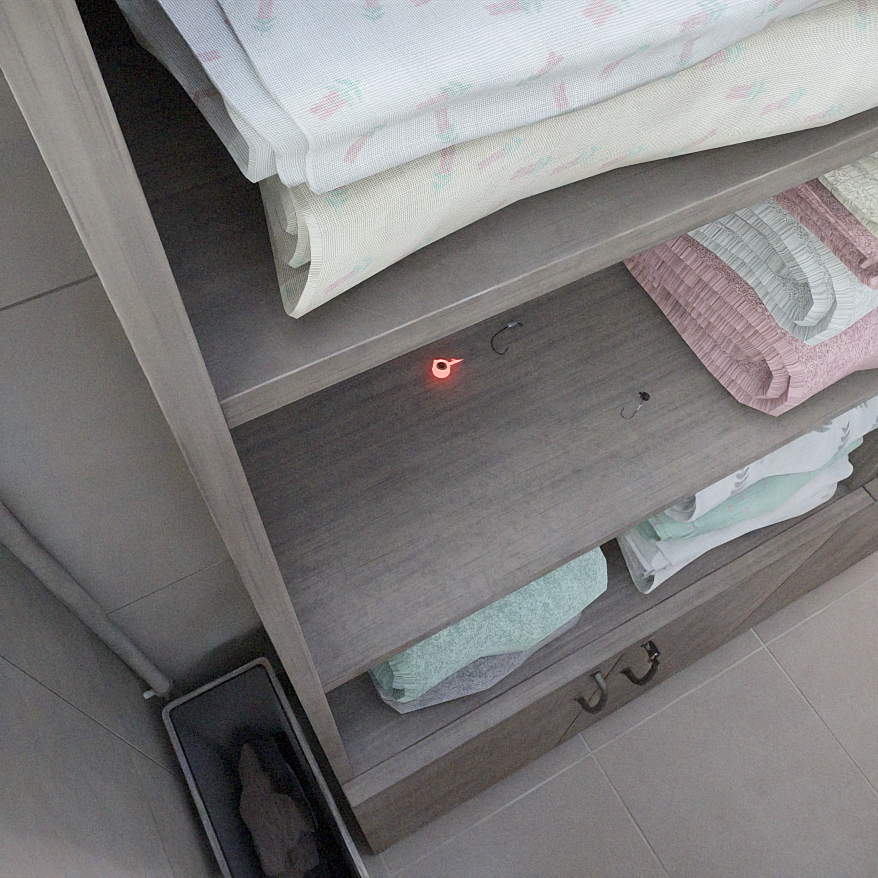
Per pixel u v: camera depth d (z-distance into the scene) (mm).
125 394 837
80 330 742
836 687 1746
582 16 246
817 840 1593
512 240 332
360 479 705
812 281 628
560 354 778
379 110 234
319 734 701
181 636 1349
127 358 799
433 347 779
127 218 206
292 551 670
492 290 320
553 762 1655
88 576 1067
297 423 732
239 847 1352
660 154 334
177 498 1030
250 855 1404
